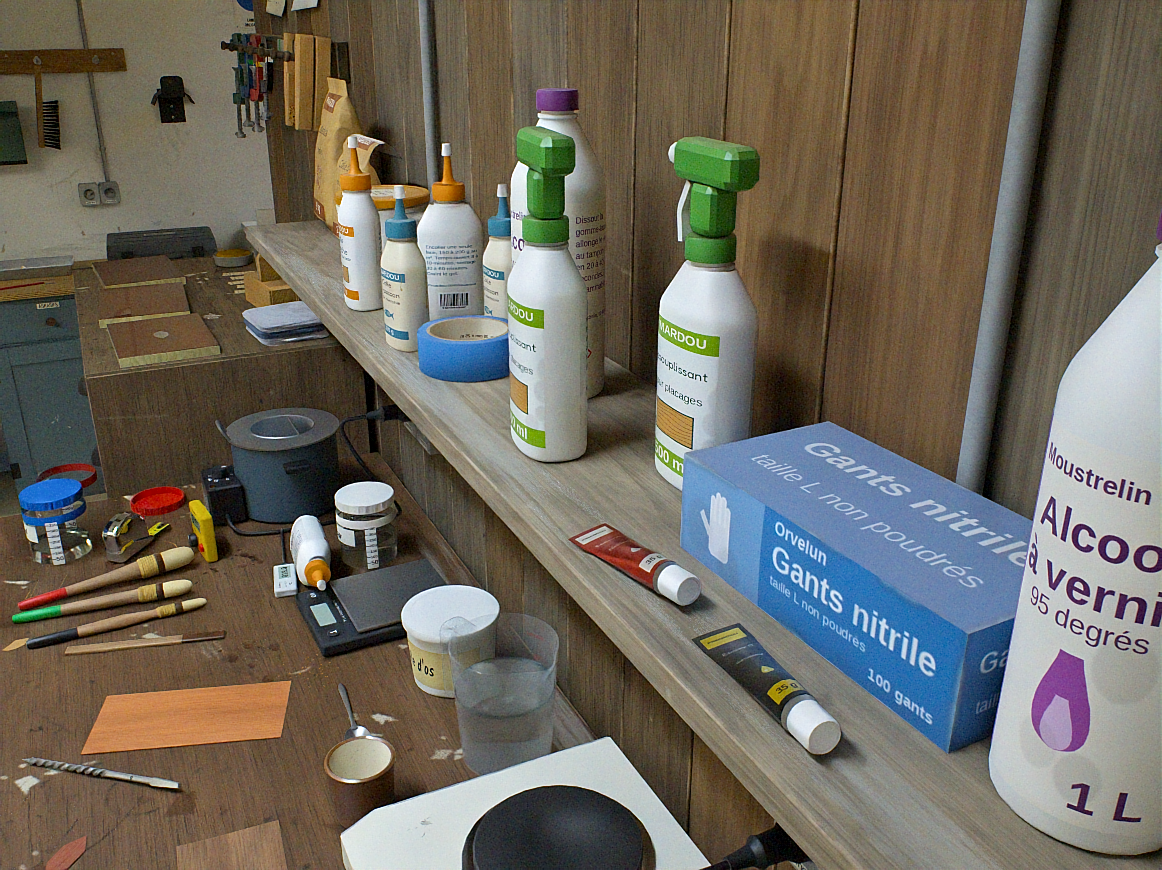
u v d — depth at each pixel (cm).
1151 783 40.9
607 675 119.1
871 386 69.8
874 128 65.5
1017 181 54.1
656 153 90.2
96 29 370.0
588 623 121.7
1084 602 39.6
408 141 154.5
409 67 148.3
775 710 49.8
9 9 356.5
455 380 97.6
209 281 238.1
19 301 350.8
